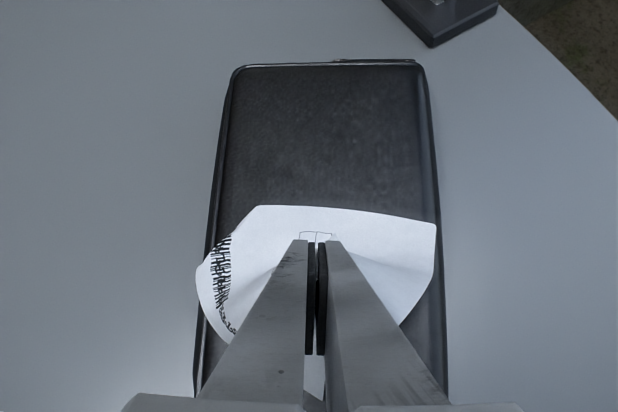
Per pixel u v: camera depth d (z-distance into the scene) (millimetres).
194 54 305
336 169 235
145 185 269
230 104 257
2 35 331
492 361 219
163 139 280
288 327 73
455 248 243
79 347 235
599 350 216
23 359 233
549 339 221
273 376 57
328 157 238
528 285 232
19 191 274
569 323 223
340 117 246
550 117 270
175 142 279
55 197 271
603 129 264
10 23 336
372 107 248
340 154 238
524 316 227
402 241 216
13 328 240
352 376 58
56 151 283
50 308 244
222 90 291
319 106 250
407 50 294
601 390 208
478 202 252
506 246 241
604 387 209
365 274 152
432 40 286
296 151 240
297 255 122
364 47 297
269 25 310
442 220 249
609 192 248
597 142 261
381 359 63
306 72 260
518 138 265
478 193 254
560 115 270
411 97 249
